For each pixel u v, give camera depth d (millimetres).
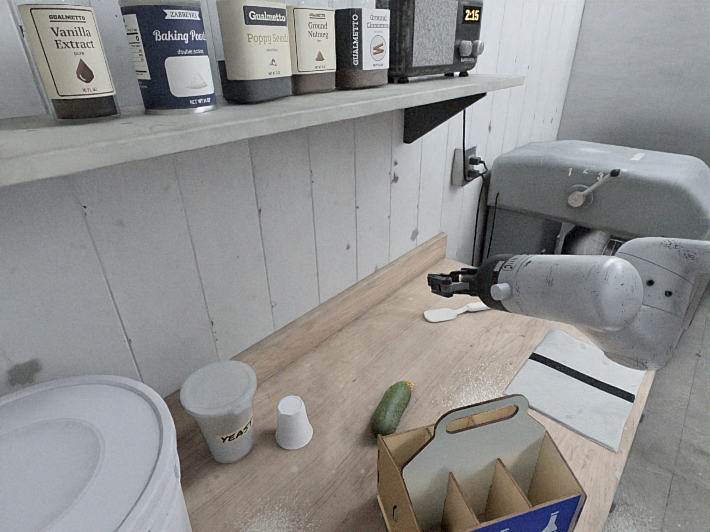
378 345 995
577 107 1898
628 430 764
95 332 617
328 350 982
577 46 1813
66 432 454
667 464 1659
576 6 1686
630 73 1725
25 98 477
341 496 663
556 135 1993
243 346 853
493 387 866
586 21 1760
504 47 1323
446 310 1108
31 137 355
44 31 370
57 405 489
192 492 674
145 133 361
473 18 828
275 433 774
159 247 652
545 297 429
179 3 421
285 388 876
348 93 632
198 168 662
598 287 380
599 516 627
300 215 864
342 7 783
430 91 649
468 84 733
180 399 739
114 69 534
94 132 371
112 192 577
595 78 1812
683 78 1621
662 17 1597
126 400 494
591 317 388
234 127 411
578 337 1006
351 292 1044
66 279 566
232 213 736
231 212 734
